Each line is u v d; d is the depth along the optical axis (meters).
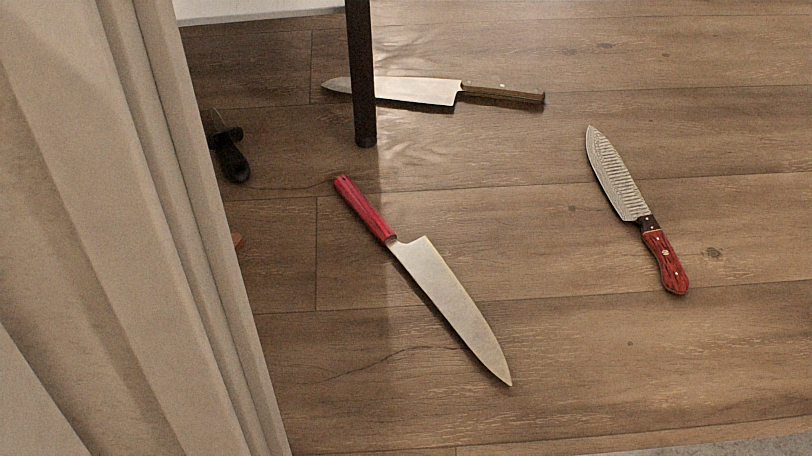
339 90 1.304
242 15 1.077
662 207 1.148
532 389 0.967
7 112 0.410
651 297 1.049
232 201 1.168
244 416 0.656
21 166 0.439
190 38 1.418
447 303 1.036
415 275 1.065
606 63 1.355
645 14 1.444
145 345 0.549
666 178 1.184
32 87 0.382
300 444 0.925
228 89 1.326
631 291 1.055
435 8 1.460
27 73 0.376
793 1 1.475
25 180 0.447
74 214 0.450
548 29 1.416
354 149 1.231
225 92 1.322
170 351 0.555
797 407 0.939
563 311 1.038
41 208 0.465
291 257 1.101
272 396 0.727
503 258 1.094
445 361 0.994
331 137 1.249
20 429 0.526
